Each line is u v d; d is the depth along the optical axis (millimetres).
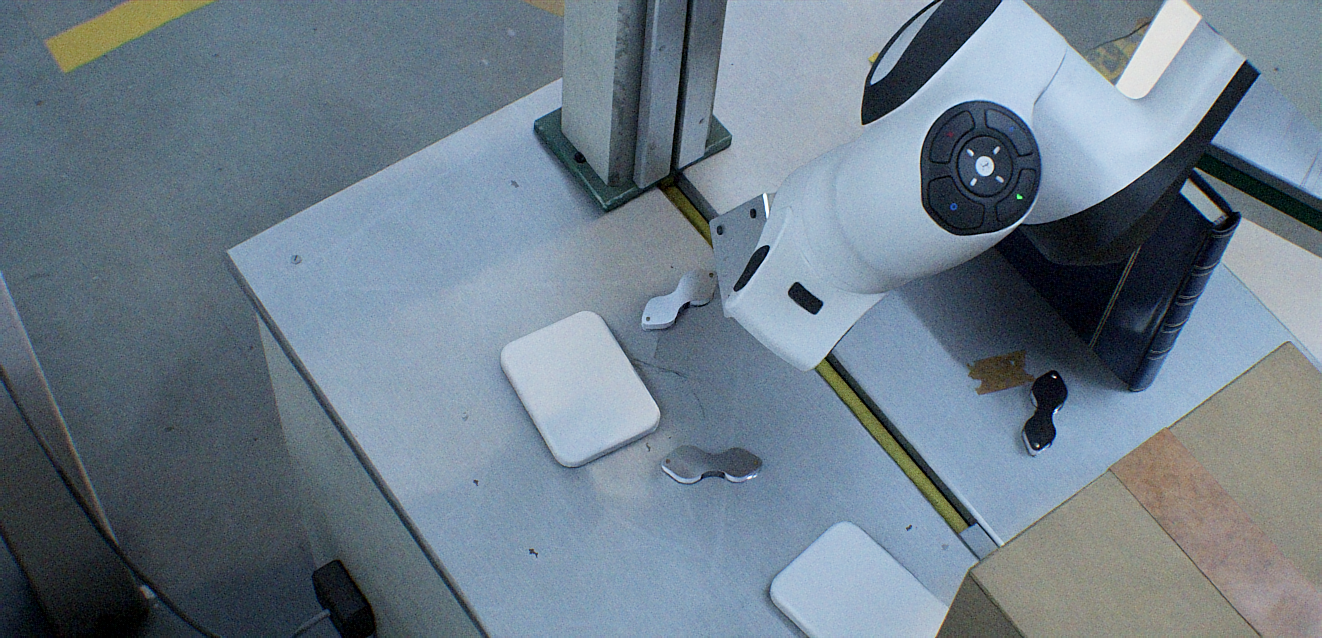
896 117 992
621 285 1345
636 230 1373
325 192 2301
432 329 1314
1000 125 953
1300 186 1459
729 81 1457
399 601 1486
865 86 1038
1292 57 710
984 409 1307
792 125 1436
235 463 2087
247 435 2107
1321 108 710
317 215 1362
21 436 1602
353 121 2365
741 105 1444
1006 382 1320
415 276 1338
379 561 1474
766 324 1061
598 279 1347
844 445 1284
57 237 2239
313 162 2325
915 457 1295
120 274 2215
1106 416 1310
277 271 1333
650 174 1368
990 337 1341
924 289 1360
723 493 1258
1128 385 1326
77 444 2085
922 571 1235
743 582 1222
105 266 2220
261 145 2335
